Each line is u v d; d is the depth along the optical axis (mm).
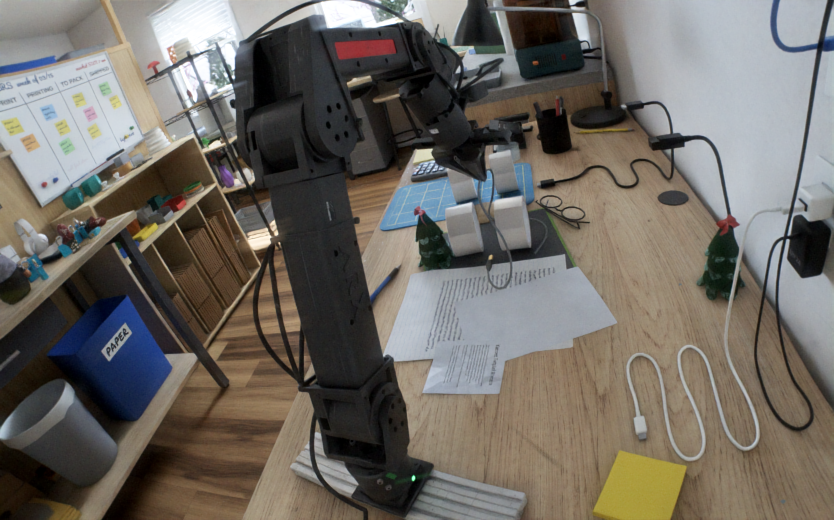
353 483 470
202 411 1790
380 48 437
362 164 3656
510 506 396
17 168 1545
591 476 415
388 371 417
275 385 1819
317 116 315
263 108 343
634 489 376
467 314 690
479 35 1045
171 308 1656
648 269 656
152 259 2003
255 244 3214
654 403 461
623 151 1035
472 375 588
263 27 364
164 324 1930
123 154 1992
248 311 2413
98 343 1410
